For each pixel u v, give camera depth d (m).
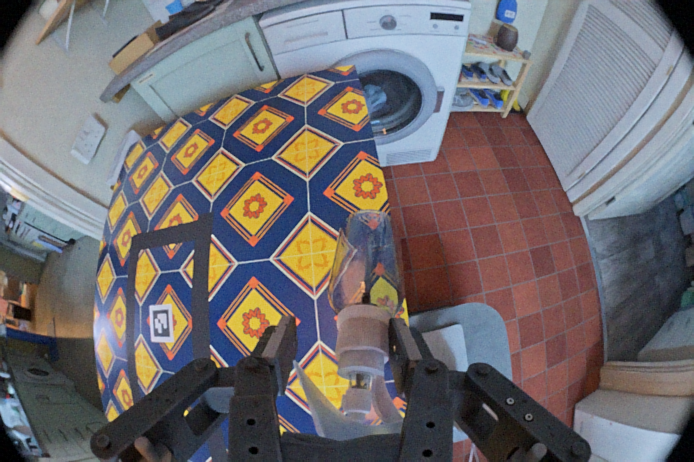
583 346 0.747
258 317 0.308
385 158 1.126
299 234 0.339
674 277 0.580
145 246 0.377
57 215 0.389
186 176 0.415
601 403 0.488
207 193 0.390
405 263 1.040
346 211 0.341
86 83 0.353
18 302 1.629
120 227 0.411
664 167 0.318
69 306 1.269
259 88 0.472
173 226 0.379
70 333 1.171
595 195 0.777
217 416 0.064
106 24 0.314
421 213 1.103
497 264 0.975
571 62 0.619
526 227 1.005
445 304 0.959
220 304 0.321
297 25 0.470
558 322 0.828
